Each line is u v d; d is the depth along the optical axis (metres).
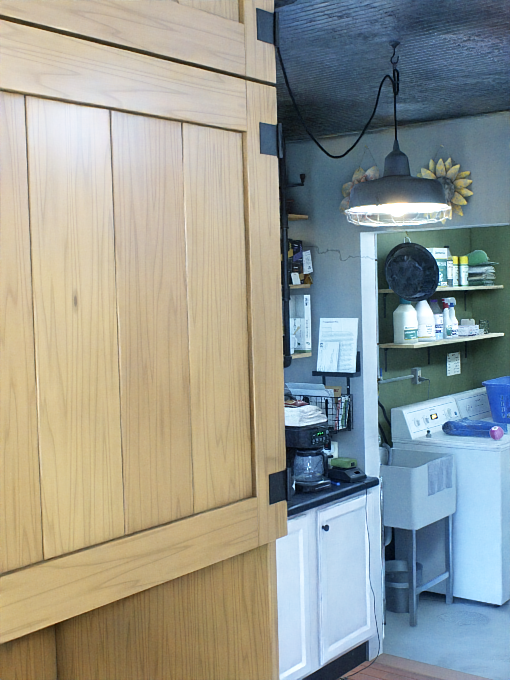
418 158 4.300
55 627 1.559
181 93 1.096
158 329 1.081
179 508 1.113
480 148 4.115
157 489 1.083
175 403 1.105
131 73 1.033
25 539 0.936
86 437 0.997
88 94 0.984
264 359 1.227
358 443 4.589
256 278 1.212
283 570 3.960
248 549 1.206
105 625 1.483
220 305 1.167
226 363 1.178
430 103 3.842
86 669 1.518
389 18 2.584
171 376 1.099
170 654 1.400
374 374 4.627
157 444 1.082
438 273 4.402
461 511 5.409
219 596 1.334
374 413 4.632
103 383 1.015
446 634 4.950
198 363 1.136
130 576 1.041
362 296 4.531
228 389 1.182
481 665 4.535
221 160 1.165
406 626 5.083
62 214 0.968
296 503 4.031
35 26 0.940
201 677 1.364
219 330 1.166
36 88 0.931
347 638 4.354
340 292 4.600
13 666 1.491
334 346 4.602
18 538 0.929
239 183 1.194
